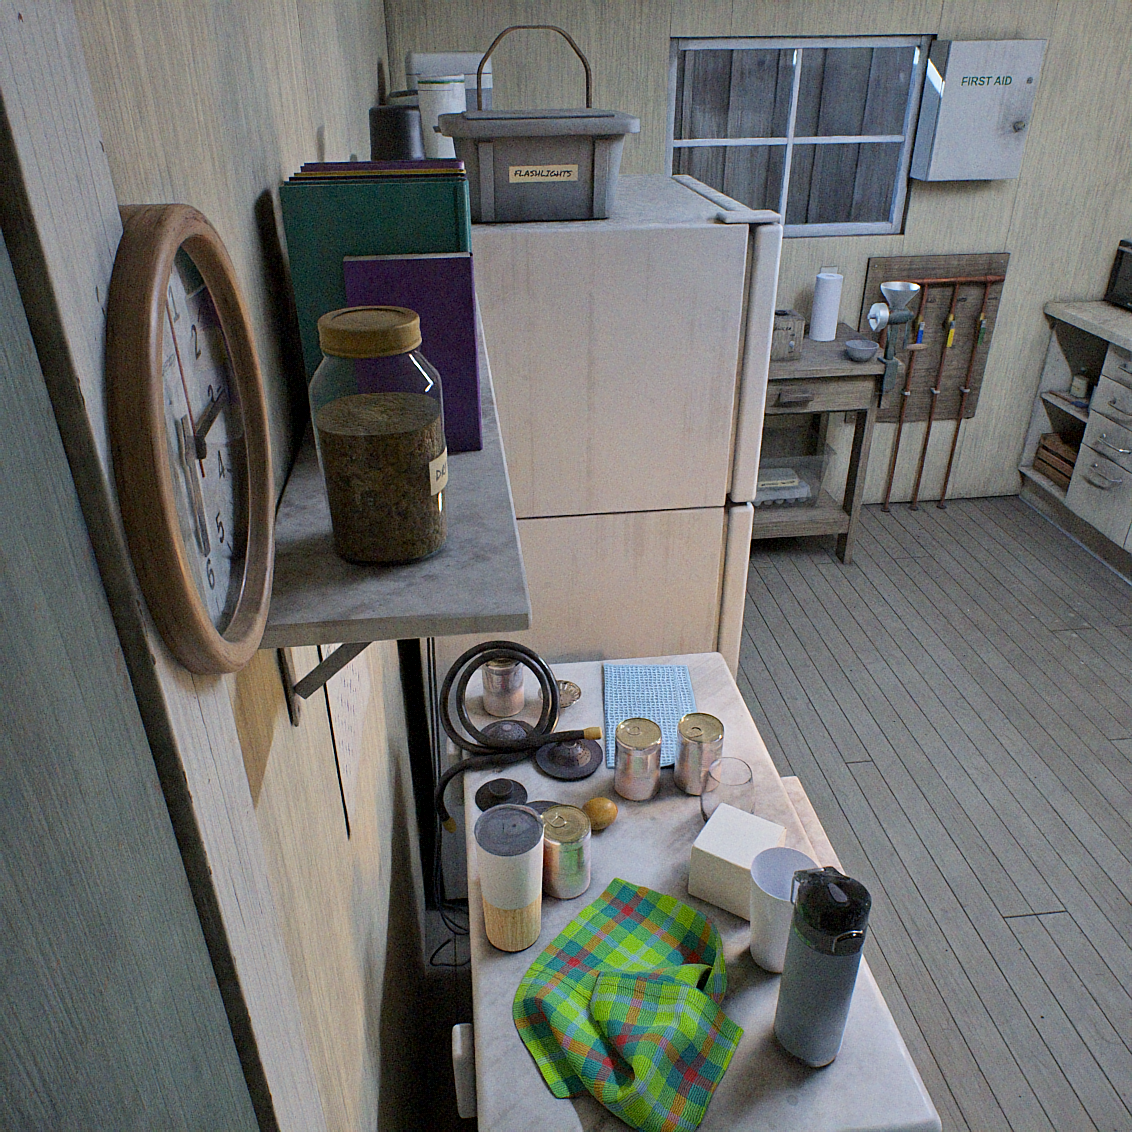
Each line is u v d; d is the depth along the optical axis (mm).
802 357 3509
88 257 339
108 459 346
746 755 1587
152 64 531
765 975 1215
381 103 2696
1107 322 3704
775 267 1670
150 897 382
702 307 1690
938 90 3419
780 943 1179
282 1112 552
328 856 952
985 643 3385
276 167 909
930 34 3473
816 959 1013
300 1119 600
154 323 357
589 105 1947
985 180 3711
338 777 1053
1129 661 3281
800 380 3453
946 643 3388
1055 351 4082
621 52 3345
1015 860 2497
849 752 2879
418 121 1243
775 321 3411
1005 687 3156
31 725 279
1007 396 4185
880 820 2629
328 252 818
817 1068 1105
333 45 1501
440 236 822
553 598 1954
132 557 363
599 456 1809
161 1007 386
